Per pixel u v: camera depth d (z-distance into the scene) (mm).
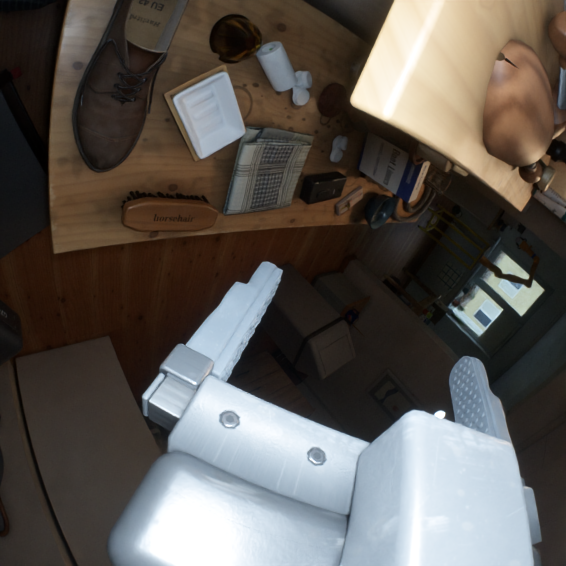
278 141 529
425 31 63
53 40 593
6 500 702
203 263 1770
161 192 478
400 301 2630
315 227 2231
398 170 649
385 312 2673
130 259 1414
